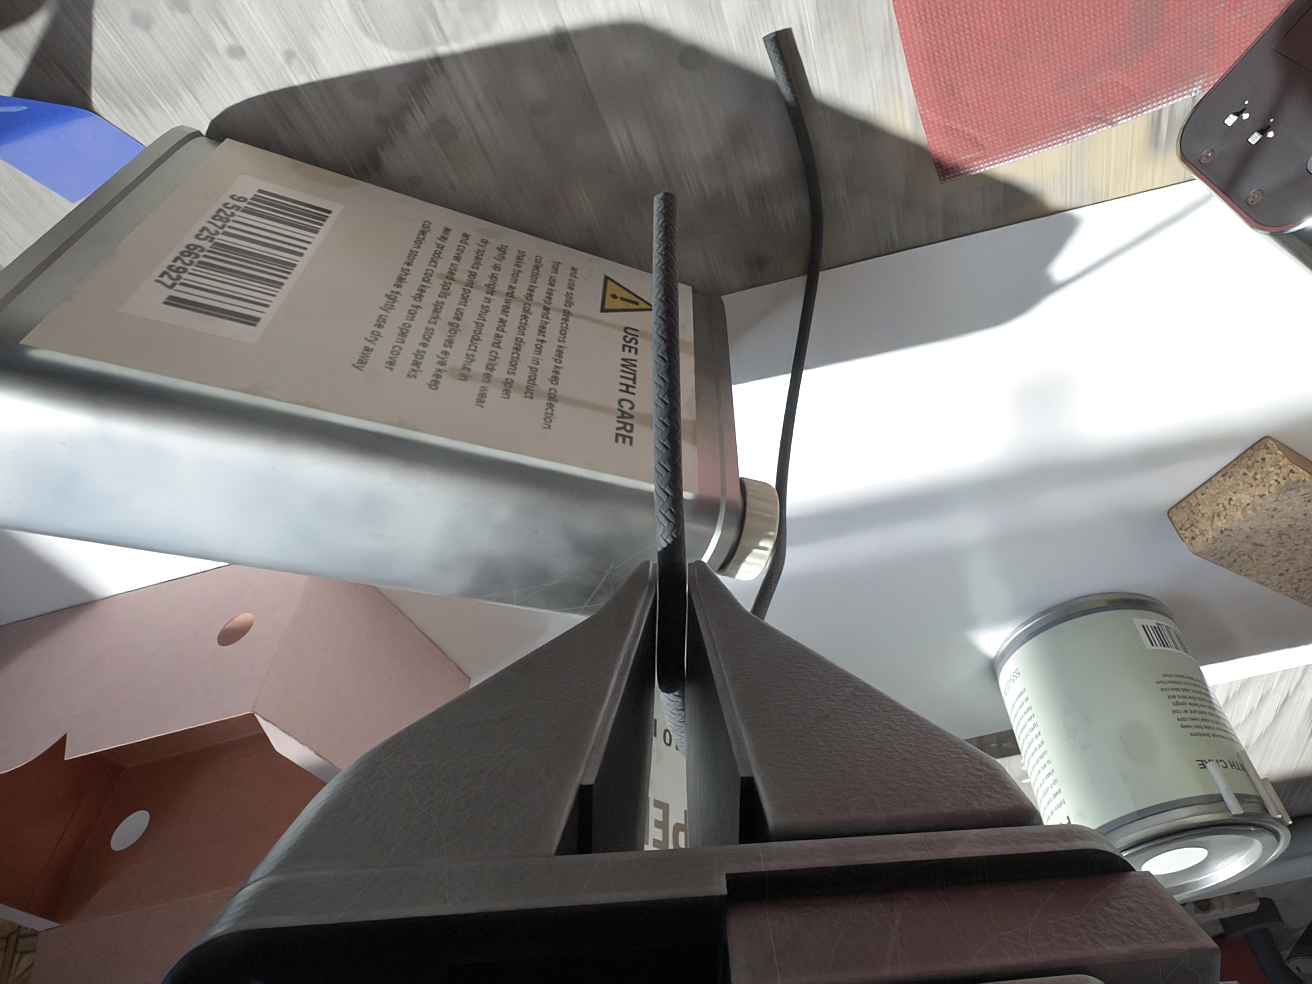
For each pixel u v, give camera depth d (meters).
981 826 0.059
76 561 0.345
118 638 0.338
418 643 0.398
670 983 0.051
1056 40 0.252
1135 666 0.423
